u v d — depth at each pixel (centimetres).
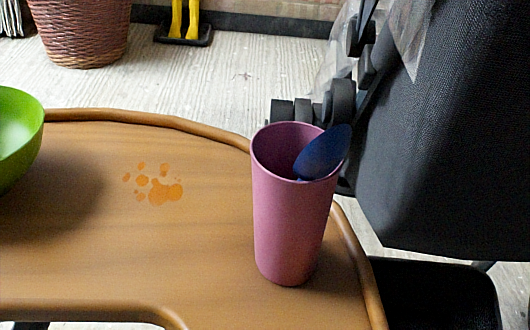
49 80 201.4
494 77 35.7
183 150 46.1
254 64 230.1
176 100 197.9
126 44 234.7
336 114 59.5
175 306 32.4
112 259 35.1
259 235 33.6
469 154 42.5
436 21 38.3
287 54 242.1
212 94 204.3
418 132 43.5
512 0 31.1
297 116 63.8
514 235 51.6
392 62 47.2
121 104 191.8
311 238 32.6
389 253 141.3
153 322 32.7
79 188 40.7
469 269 81.7
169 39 237.2
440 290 86.8
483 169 43.8
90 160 43.7
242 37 253.6
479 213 49.1
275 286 34.5
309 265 34.1
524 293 134.0
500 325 77.7
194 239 37.3
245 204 40.9
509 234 51.5
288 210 30.9
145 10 253.3
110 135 47.0
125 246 36.1
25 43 225.9
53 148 44.6
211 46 241.5
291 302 33.5
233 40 249.6
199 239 37.3
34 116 41.9
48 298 32.0
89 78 205.7
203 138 48.0
